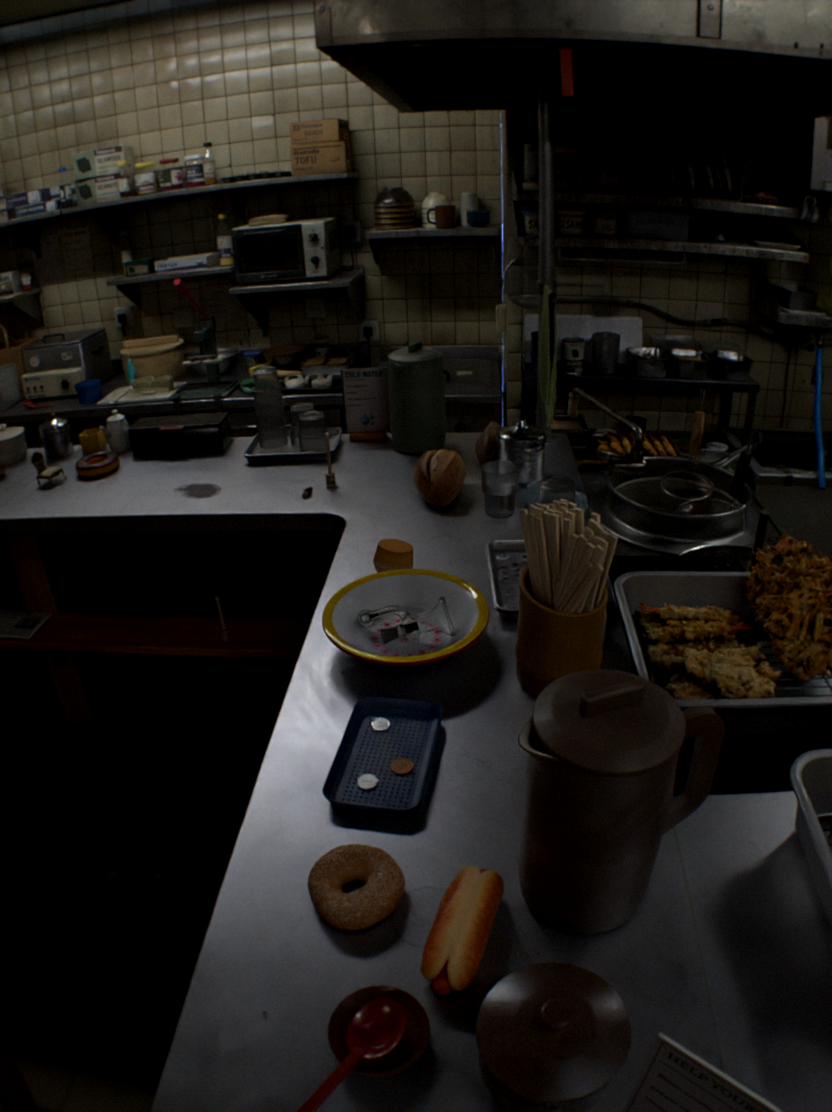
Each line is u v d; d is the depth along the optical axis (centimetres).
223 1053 50.2
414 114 254.6
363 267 286.7
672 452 224.0
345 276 269.8
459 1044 51.0
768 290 211.9
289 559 155.6
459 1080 48.3
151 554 157.7
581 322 232.5
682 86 193.2
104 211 272.5
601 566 75.1
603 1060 42.5
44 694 182.8
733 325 231.8
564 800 52.0
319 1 90.6
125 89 252.5
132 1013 142.0
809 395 240.8
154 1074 129.7
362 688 90.2
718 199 186.5
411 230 257.8
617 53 190.2
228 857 182.4
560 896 56.9
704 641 97.0
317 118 257.4
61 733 175.3
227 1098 47.0
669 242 194.0
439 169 265.2
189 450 165.1
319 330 302.4
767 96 185.5
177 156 267.0
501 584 108.7
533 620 82.9
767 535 180.3
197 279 293.8
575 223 197.1
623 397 249.0
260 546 154.5
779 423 247.4
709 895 61.3
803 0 84.1
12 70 247.7
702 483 202.3
